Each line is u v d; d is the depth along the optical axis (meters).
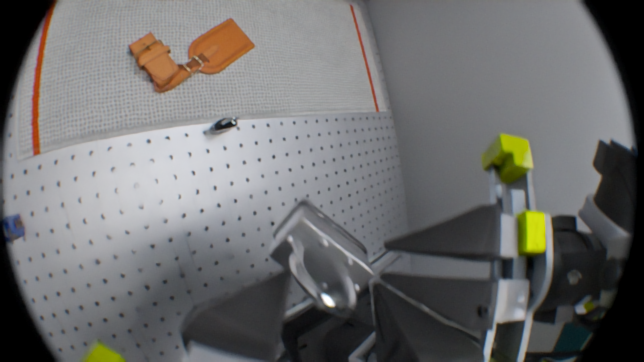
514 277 0.100
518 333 0.091
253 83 0.349
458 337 0.065
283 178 0.384
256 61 0.351
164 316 0.249
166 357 0.238
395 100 0.588
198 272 0.288
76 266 0.180
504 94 0.388
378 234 0.546
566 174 0.318
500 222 0.102
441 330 0.070
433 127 0.530
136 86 0.236
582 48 0.224
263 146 0.362
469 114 0.458
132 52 0.226
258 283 0.090
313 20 0.433
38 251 0.144
